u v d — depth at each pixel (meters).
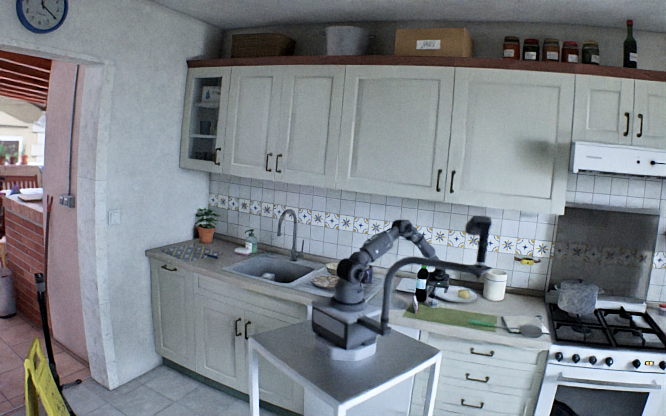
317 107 2.265
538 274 2.187
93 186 1.981
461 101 2.010
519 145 1.922
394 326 1.845
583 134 1.820
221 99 2.486
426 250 1.698
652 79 1.704
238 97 2.450
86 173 2.005
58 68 2.297
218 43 2.856
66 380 1.970
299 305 2.025
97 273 1.993
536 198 1.895
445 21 2.364
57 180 2.286
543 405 1.608
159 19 2.288
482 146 1.979
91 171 1.987
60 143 2.270
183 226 2.687
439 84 2.052
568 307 1.870
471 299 2.082
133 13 2.089
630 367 1.492
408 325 1.798
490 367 1.713
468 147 2.005
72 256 2.237
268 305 2.097
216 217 2.900
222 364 2.211
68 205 2.171
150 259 2.397
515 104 1.926
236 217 2.839
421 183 2.084
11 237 2.606
